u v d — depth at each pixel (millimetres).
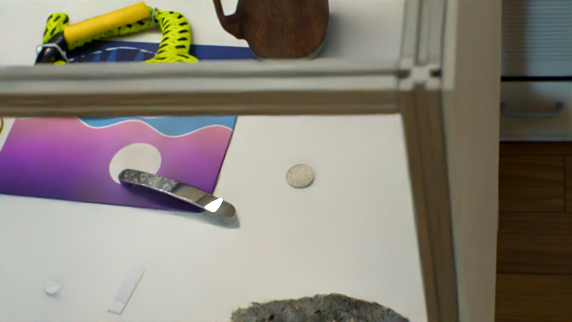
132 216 1442
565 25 1970
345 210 1389
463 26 571
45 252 1430
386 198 1390
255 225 1399
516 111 2177
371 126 1467
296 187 1423
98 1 1719
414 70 503
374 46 1556
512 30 2000
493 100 1147
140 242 1413
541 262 2099
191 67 528
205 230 1408
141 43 1636
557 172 2221
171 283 1366
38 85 539
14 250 1441
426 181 558
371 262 1335
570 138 2222
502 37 2017
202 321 1324
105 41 1653
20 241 1448
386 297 1301
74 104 544
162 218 1431
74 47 1644
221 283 1353
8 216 1478
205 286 1355
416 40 515
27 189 1497
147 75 533
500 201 2202
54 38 1606
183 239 1405
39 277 1406
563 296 2045
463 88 571
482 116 838
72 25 1613
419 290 1299
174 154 1490
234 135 1498
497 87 1325
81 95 533
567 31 1980
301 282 1335
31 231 1456
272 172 1447
